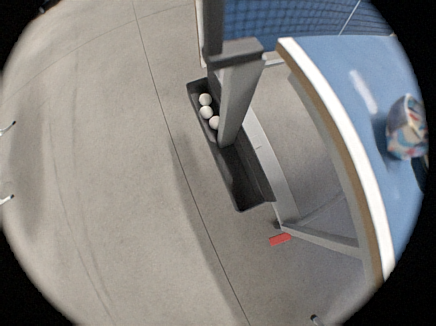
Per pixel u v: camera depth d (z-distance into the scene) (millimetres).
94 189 876
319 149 918
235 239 804
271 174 691
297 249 773
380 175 130
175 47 1138
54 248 763
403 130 106
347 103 152
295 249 774
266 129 955
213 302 705
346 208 817
